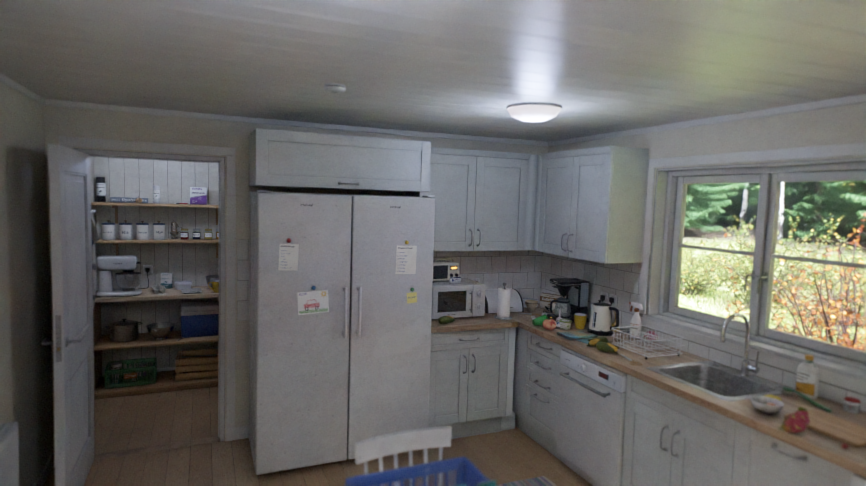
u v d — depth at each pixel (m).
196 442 4.064
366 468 2.178
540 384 4.075
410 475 1.868
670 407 2.955
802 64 2.105
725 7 1.521
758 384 2.982
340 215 3.592
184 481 3.535
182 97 3.225
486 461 3.895
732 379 3.121
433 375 4.054
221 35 1.918
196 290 5.167
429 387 4.050
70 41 2.090
